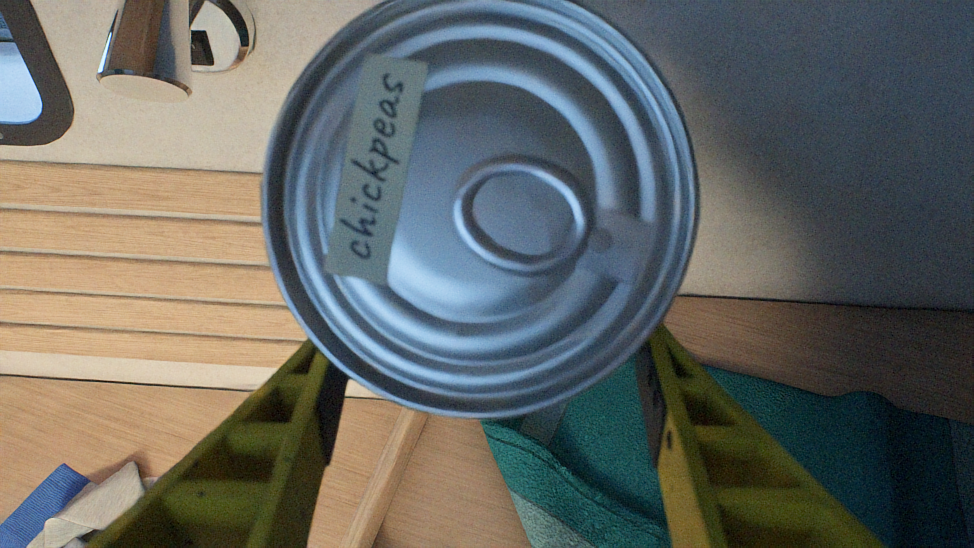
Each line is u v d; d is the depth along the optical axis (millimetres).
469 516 558
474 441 597
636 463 583
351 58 138
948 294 685
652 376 151
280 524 120
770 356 658
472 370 137
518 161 133
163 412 838
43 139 595
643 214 134
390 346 138
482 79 136
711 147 576
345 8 506
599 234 133
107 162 618
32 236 678
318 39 524
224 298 730
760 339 669
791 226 633
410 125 136
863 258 656
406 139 137
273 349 789
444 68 136
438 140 136
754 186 603
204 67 524
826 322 683
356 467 803
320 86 138
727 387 629
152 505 120
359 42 138
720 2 489
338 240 138
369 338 138
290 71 545
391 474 541
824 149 572
